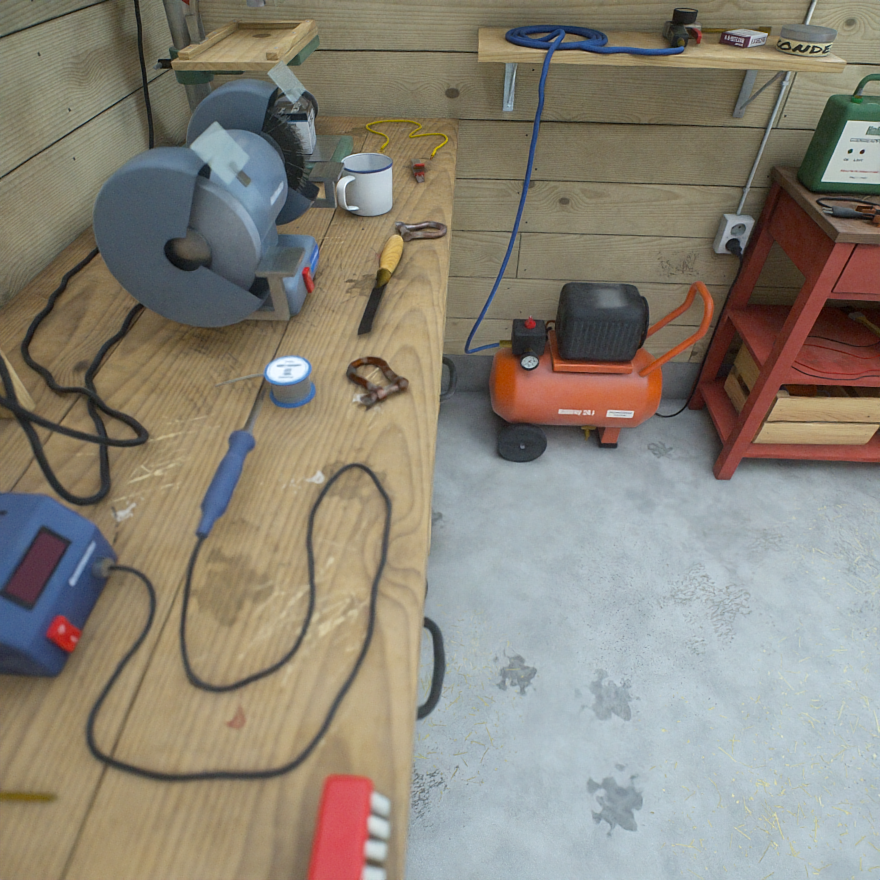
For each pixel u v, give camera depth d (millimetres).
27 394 627
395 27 1300
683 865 1073
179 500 547
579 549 1582
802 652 1372
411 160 1149
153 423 623
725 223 1546
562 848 1094
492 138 1457
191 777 376
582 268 1697
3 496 436
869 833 1106
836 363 1526
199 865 345
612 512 1673
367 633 450
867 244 1217
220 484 482
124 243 605
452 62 1343
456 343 1907
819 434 1670
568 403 1642
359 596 476
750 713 1272
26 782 376
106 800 369
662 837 1106
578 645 1386
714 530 1628
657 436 1897
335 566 497
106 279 841
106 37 993
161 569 493
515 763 1201
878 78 1211
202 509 468
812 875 1059
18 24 794
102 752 390
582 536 1612
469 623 1426
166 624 458
